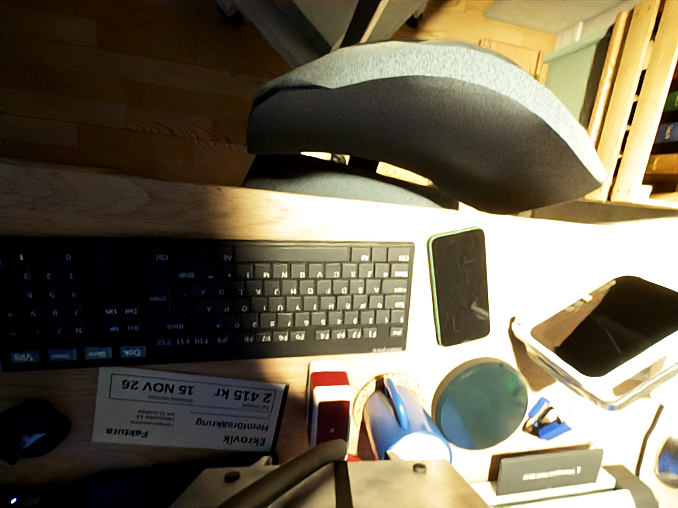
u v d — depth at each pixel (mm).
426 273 408
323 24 693
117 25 892
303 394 417
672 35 579
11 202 316
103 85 917
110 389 372
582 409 495
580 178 360
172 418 394
